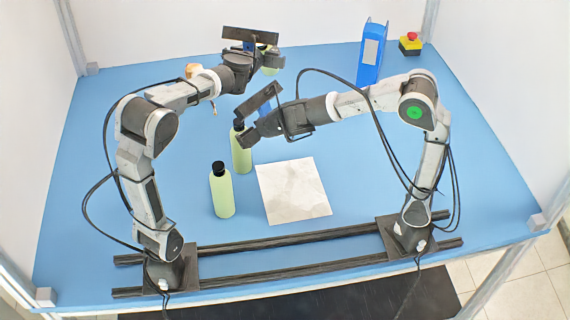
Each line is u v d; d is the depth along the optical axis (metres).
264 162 1.226
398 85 0.741
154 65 1.554
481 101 1.372
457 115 1.372
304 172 1.199
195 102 0.774
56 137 1.258
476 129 1.327
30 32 1.093
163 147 0.702
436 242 1.018
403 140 1.289
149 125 0.667
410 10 1.593
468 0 1.340
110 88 1.464
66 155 1.242
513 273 1.953
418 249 0.976
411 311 1.607
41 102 1.158
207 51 1.589
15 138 0.972
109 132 1.310
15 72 0.992
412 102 0.713
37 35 1.145
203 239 1.050
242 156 1.144
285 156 1.242
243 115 0.921
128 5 1.394
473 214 1.098
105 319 1.804
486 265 1.994
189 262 0.972
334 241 1.048
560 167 1.007
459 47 1.459
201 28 1.515
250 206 1.121
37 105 1.128
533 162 1.127
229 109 1.381
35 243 1.014
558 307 1.799
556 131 1.009
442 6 1.525
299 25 1.574
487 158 1.239
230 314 1.607
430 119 0.724
